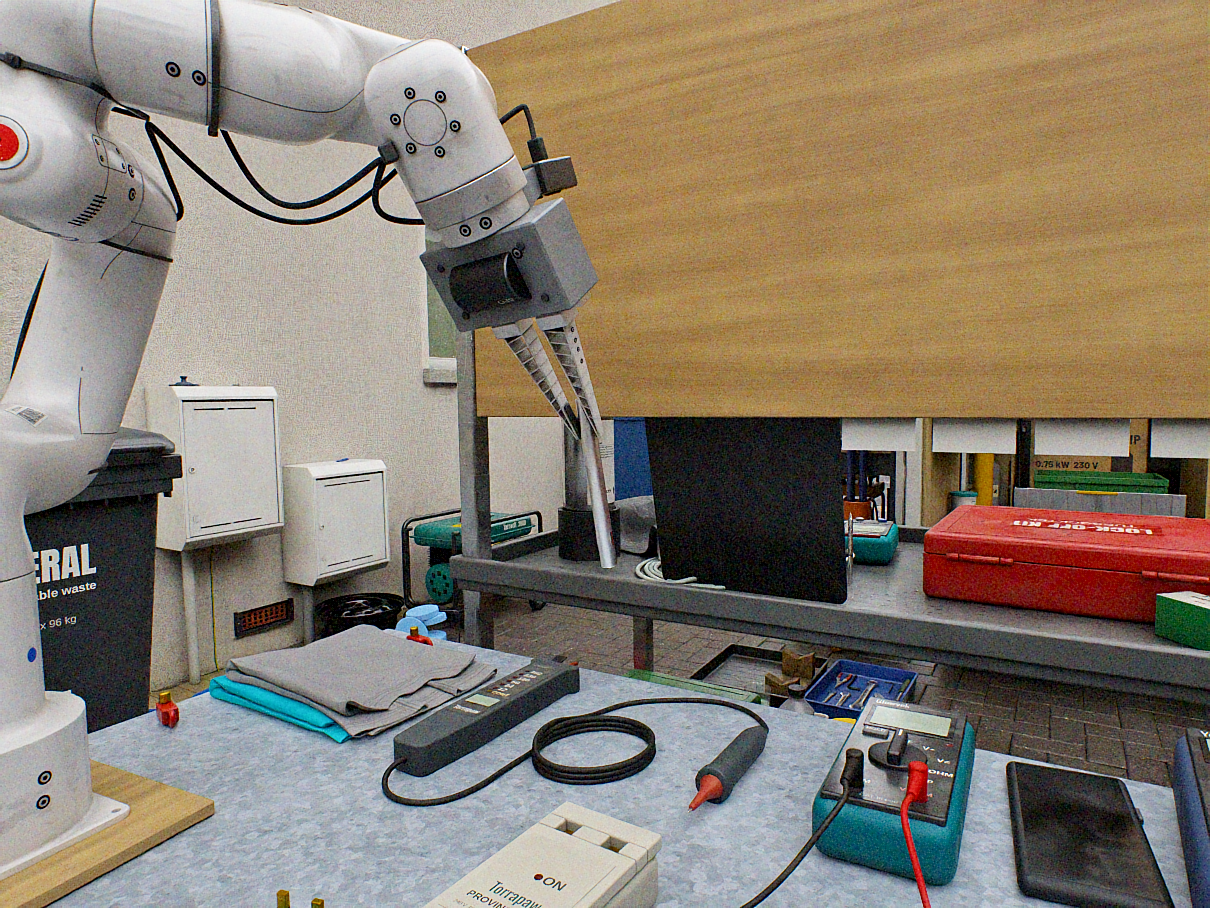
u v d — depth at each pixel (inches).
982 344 26.73
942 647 27.57
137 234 21.30
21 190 17.35
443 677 30.37
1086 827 19.25
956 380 27.24
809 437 31.68
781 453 32.51
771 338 30.62
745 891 17.78
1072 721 98.83
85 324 22.28
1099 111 24.47
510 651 129.28
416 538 145.24
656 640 134.08
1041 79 25.22
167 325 113.71
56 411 21.94
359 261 144.08
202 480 110.68
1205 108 23.10
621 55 33.10
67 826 19.37
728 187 31.06
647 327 33.45
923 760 20.08
